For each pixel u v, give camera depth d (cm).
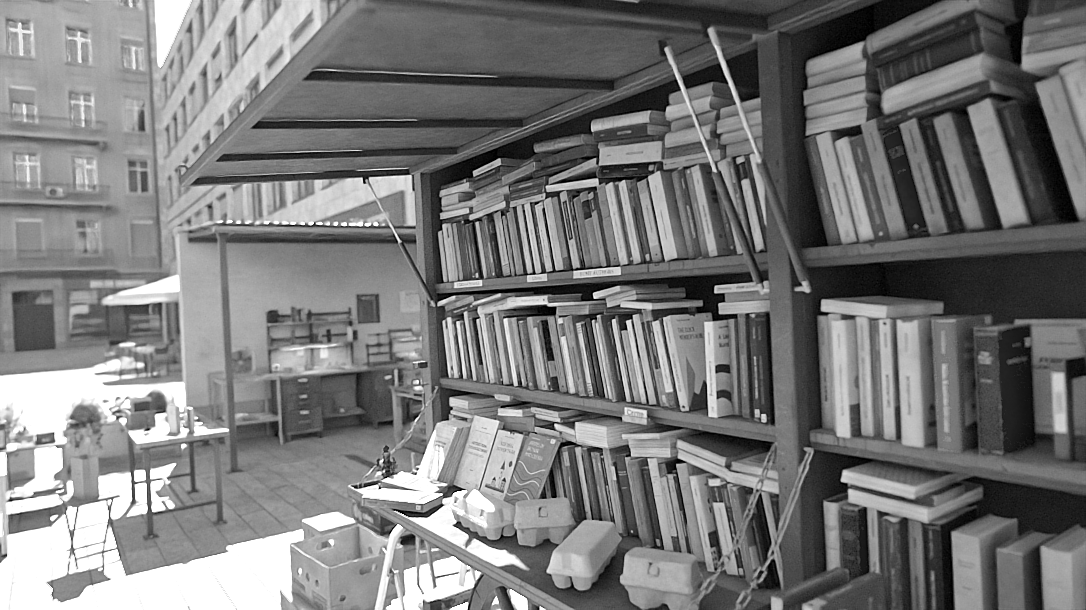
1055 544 107.2
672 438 170.8
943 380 112.8
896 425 123.1
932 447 116.3
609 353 183.5
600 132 183.8
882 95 120.9
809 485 134.2
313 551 374.0
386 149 210.8
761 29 127.4
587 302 193.6
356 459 790.0
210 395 918.6
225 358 754.9
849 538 127.6
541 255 207.5
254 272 953.3
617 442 184.3
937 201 114.7
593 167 187.6
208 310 919.6
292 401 909.1
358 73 127.3
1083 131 98.9
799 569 133.2
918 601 121.1
